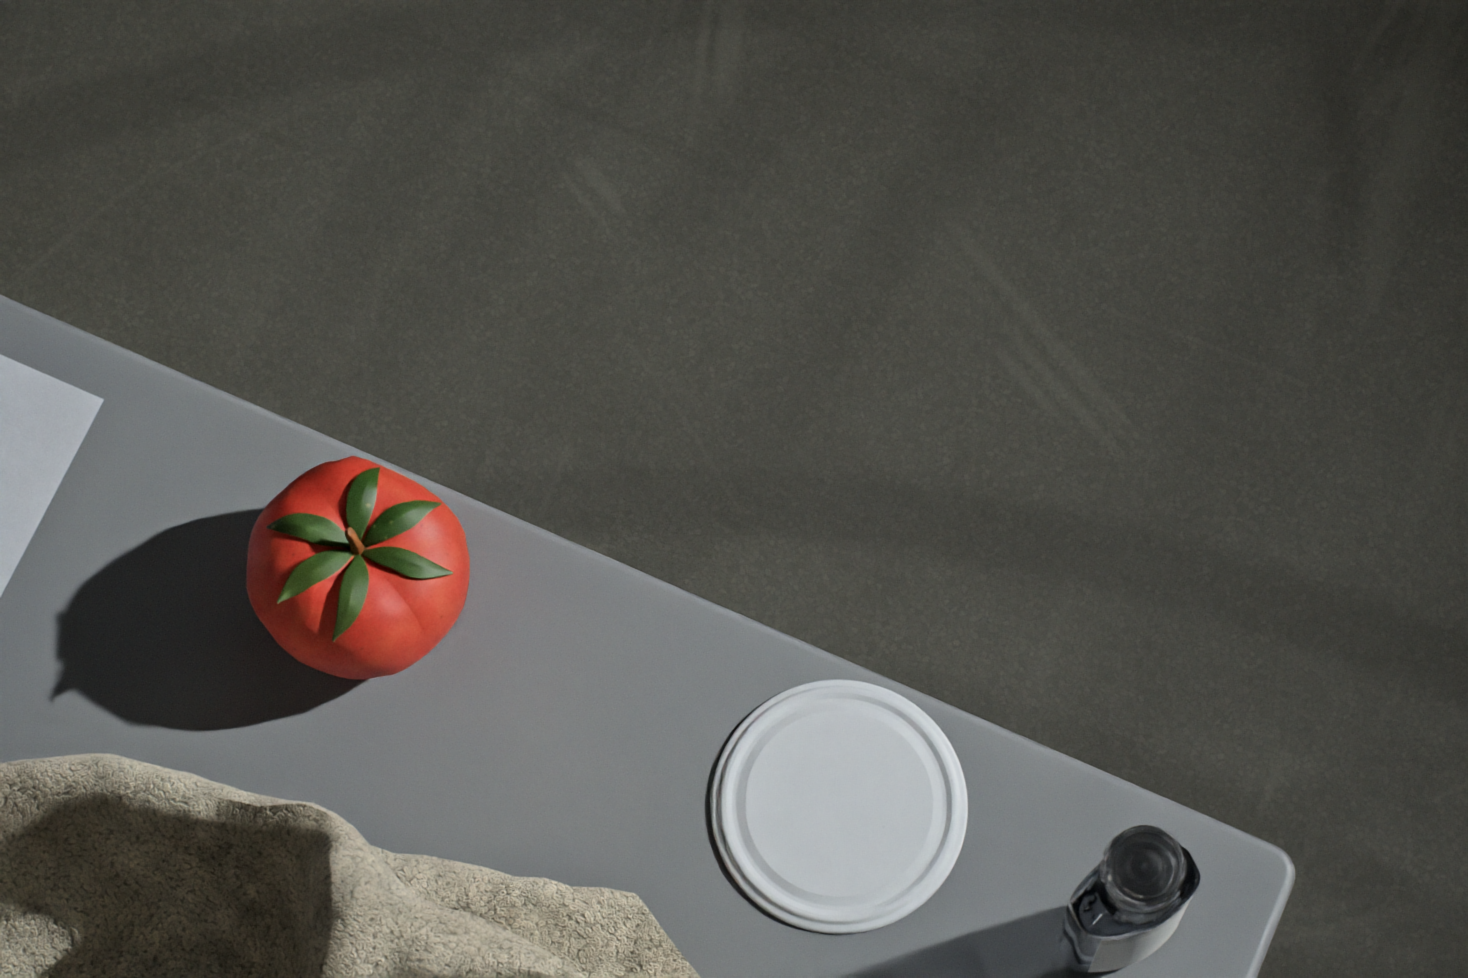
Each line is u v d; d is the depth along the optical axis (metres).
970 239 1.816
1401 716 1.737
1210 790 1.726
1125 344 1.797
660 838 0.975
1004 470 1.777
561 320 1.804
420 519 0.960
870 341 1.799
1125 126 1.834
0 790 0.947
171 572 1.000
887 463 1.779
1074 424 1.785
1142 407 1.787
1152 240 1.815
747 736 0.980
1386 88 1.839
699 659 0.990
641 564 1.764
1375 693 1.740
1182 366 1.793
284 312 1.807
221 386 1.795
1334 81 1.841
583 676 0.989
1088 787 0.978
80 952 0.955
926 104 1.839
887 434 1.784
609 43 1.851
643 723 0.985
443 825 0.976
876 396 1.790
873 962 0.964
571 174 1.829
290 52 1.851
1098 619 1.753
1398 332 1.798
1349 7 1.854
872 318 1.803
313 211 1.824
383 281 1.812
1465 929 1.704
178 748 0.984
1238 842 0.973
